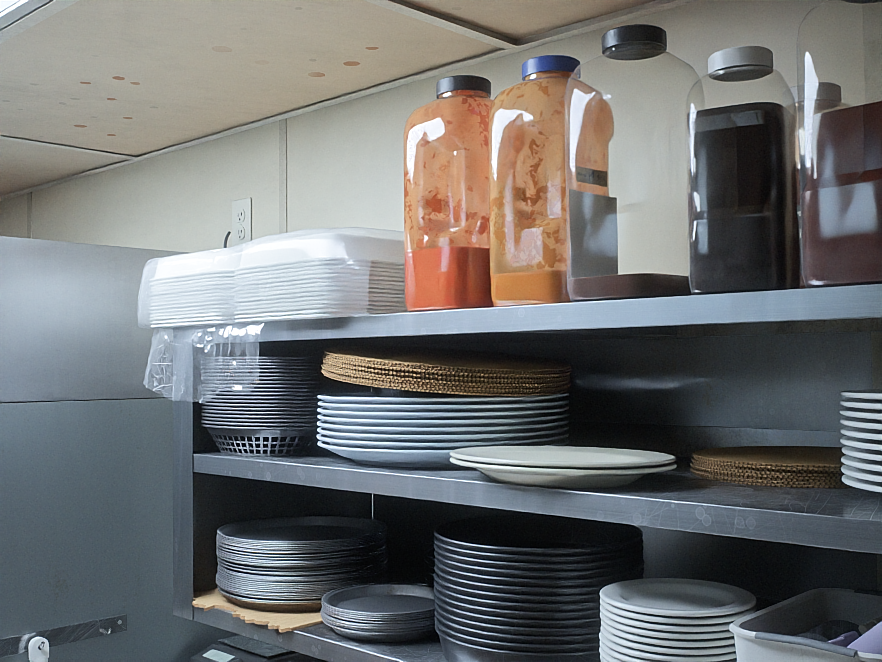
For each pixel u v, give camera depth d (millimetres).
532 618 1137
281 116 2099
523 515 1391
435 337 1769
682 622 994
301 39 1624
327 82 1876
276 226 2133
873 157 879
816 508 916
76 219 2762
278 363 1475
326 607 1359
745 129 966
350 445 1335
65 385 1723
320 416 1403
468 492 1163
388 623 1309
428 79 1827
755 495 1011
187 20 1526
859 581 1270
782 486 1076
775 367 1354
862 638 878
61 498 1711
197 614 1545
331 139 2013
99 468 1763
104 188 2656
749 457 1155
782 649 909
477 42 1653
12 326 1660
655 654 1006
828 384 1303
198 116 2117
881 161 874
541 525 1387
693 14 1455
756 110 951
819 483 1063
